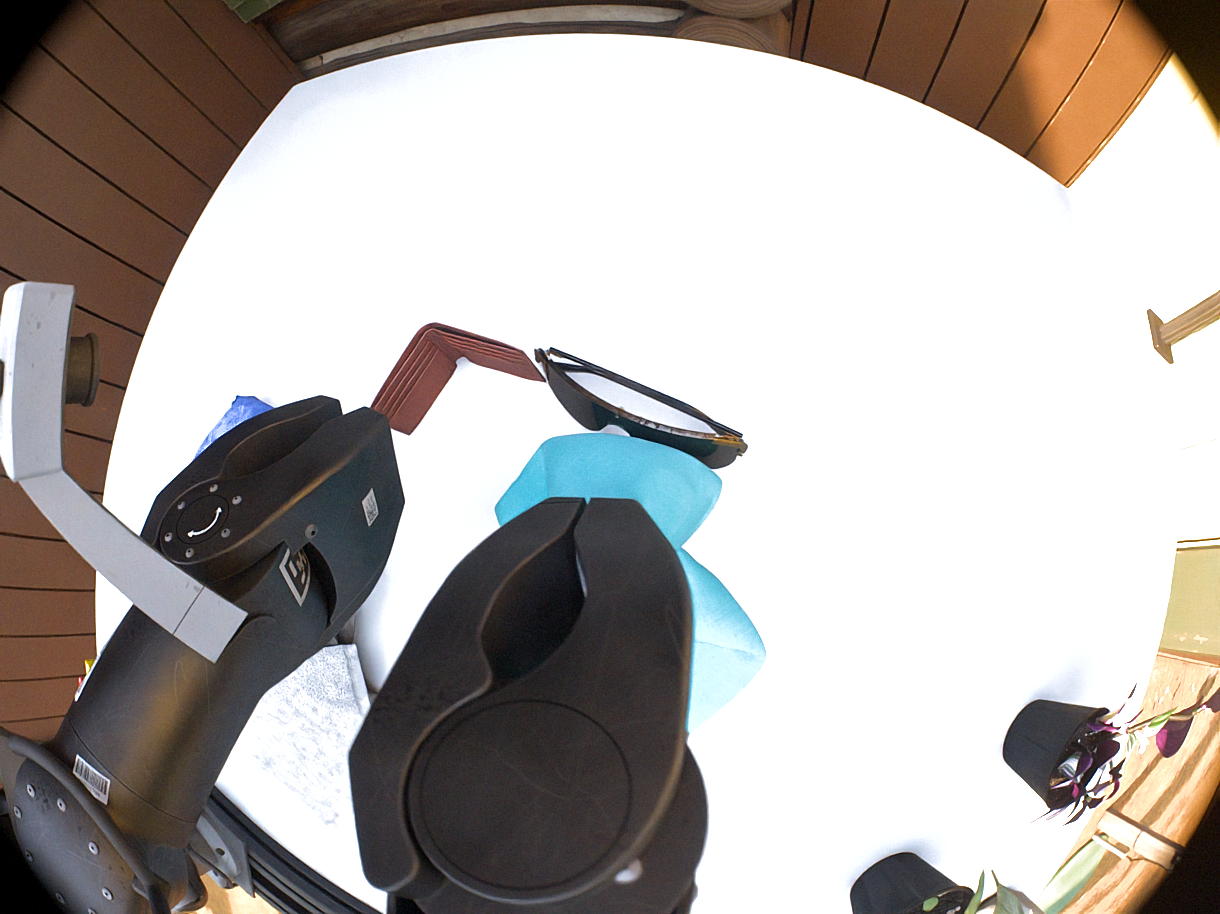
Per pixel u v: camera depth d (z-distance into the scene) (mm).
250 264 410
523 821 57
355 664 285
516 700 78
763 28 423
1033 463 261
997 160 303
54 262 341
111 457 421
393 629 313
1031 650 236
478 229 359
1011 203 294
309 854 288
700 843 60
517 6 576
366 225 384
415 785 62
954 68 428
